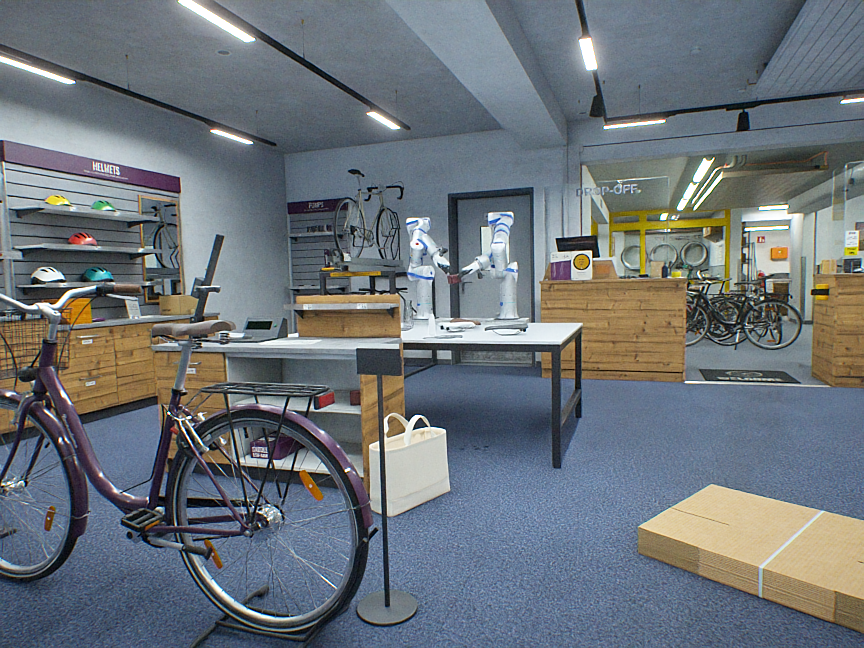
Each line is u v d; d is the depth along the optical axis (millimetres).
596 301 5991
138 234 5612
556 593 1983
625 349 5936
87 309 4688
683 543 2115
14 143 4473
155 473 1880
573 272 6088
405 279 7516
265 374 3486
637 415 4469
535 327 4125
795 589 1844
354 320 3433
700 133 6230
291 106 5833
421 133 7035
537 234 6901
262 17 3875
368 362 1852
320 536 2477
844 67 4457
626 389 5499
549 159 6780
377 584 2072
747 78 5345
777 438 3756
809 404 4688
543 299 6171
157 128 5871
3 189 4440
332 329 3487
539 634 1757
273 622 1775
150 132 5788
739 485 2945
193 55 4482
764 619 1804
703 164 7140
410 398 5339
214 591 1843
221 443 1839
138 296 5615
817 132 5876
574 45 4479
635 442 3749
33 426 4285
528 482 3066
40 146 4728
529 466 3326
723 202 9817
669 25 4163
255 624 1793
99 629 1842
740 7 3909
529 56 4414
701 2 3823
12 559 2338
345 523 2604
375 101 5742
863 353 5250
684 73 5168
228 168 6883
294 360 3609
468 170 7114
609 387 5619
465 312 7519
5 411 4038
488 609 1897
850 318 5260
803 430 3929
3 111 4453
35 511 2840
